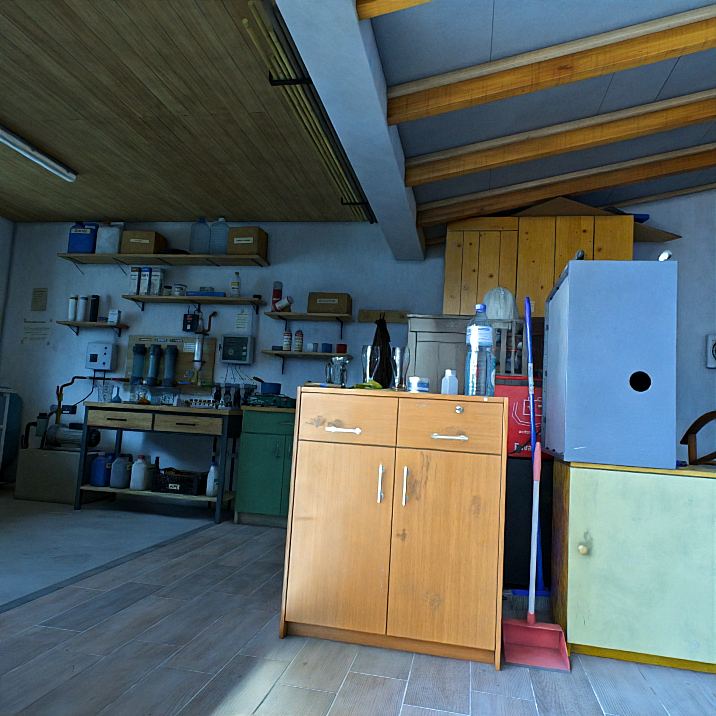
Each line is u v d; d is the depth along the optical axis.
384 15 2.116
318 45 2.053
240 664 1.952
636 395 2.227
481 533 2.090
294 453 2.256
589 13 2.264
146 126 3.447
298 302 4.909
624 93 2.882
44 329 5.361
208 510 4.746
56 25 2.576
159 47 2.678
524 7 2.178
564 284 2.562
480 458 2.119
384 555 2.148
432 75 2.511
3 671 1.817
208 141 3.586
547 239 3.971
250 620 2.356
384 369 4.541
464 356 4.005
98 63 2.839
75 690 1.722
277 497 4.196
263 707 1.684
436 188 3.698
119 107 3.247
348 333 4.794
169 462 4.980
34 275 5.446
